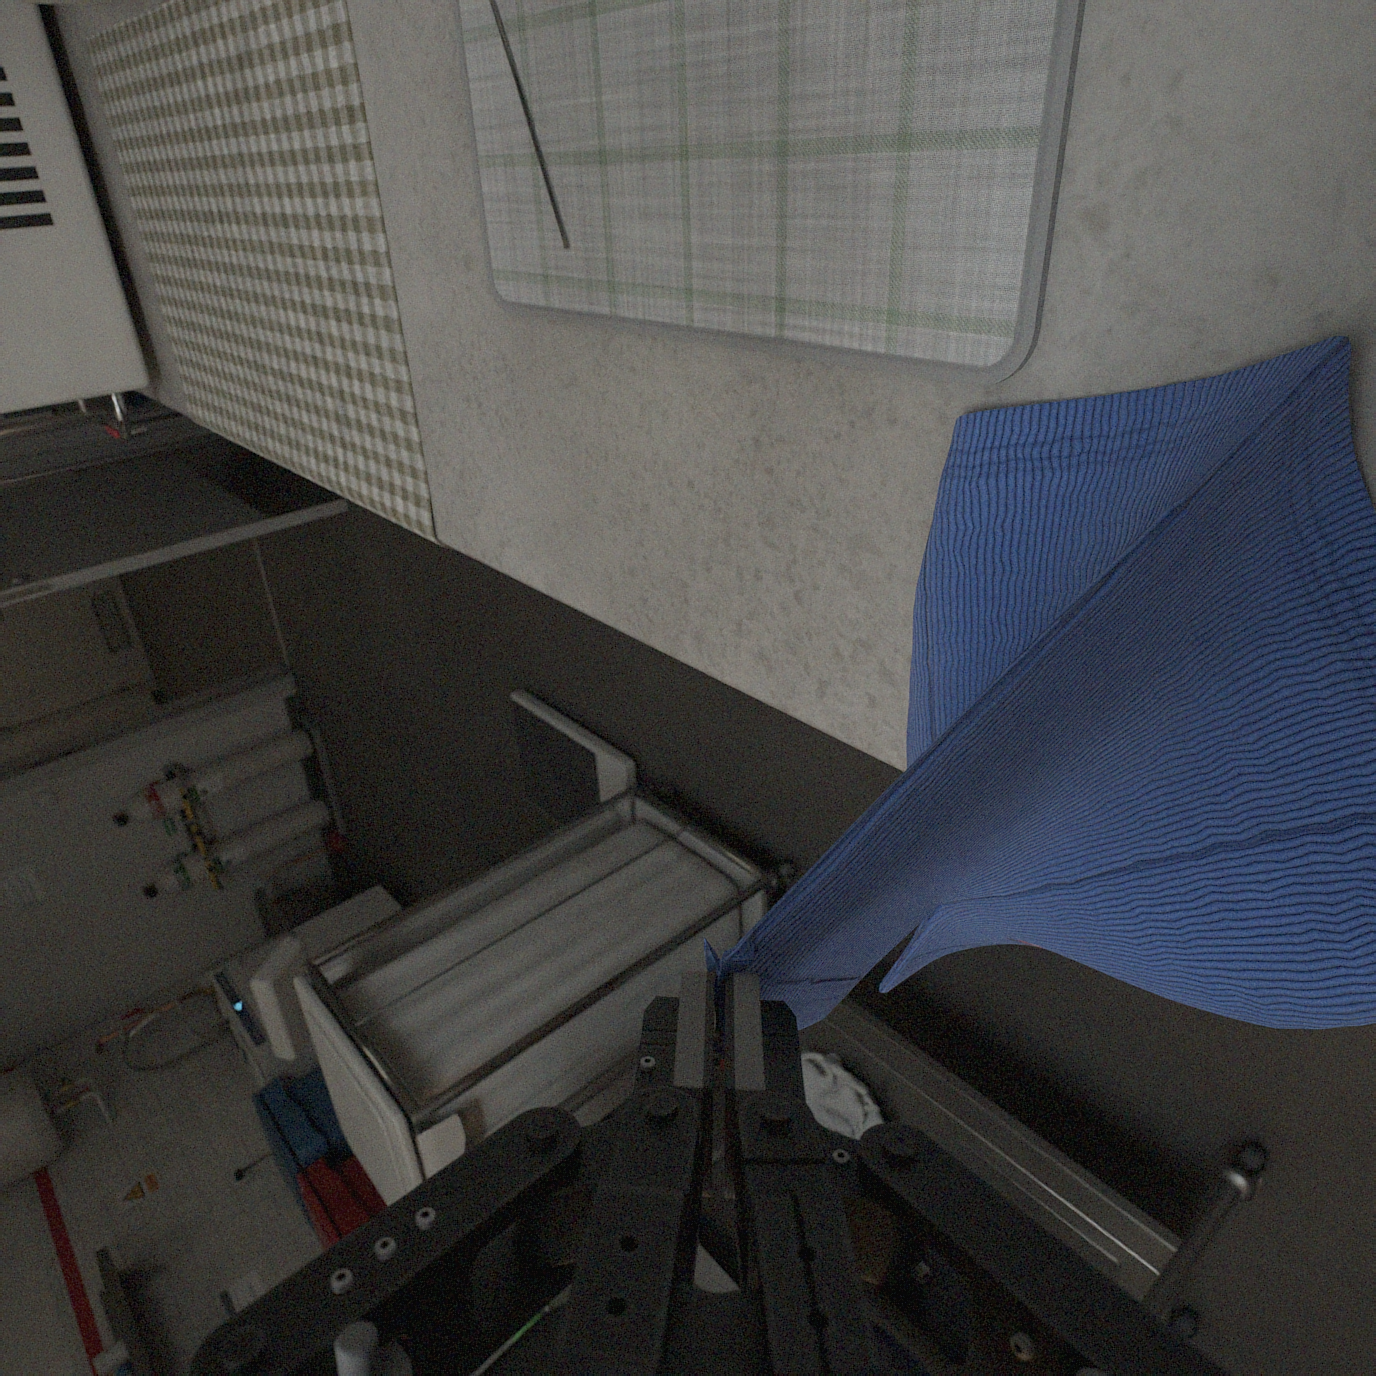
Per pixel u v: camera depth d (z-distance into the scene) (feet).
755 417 1.254
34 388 3.114
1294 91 0.714
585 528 1.655
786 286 1.125
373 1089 4.990
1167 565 0.707
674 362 1.335
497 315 1.632
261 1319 0.388
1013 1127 4.611
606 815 7.759
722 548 1.397
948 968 5.705
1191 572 0.748
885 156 0.971
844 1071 5.386
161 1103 13.310
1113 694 0.802
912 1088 5.088
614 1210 0.418
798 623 1.329
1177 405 0.833
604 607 1.698
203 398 3.085
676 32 1.117
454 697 10.085
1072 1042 5.159
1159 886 0.947
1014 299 0.921
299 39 1.810
